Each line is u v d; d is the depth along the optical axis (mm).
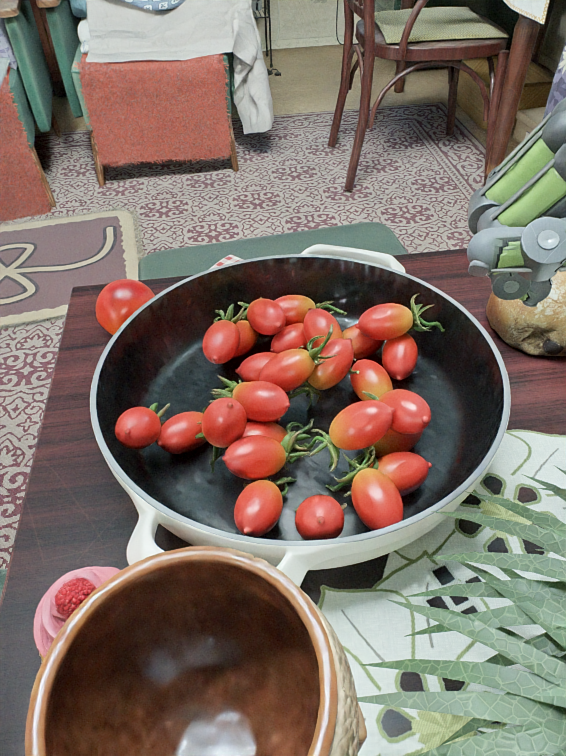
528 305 255
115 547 389
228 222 1901
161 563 163
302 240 1008
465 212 1901
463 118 2509
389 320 466
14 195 1914
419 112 2560
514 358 512
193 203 2005
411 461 390
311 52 3301
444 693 229
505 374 411
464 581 364
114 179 2162
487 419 417
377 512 352
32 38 1951
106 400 428
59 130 2457
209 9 1868
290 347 490
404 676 325
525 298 250
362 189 2042
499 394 407
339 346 440
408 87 2821
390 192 2019
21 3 1912
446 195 1991
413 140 2339
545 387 485
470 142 2308
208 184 2108
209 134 2033
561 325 486
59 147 2398
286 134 2425
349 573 370
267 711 181
